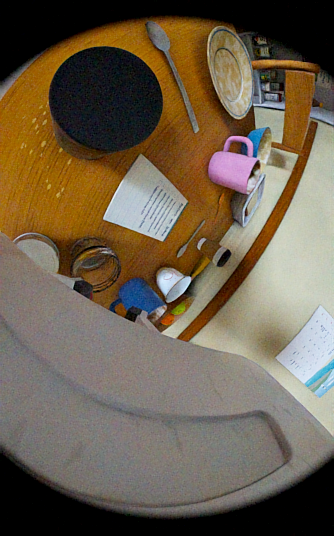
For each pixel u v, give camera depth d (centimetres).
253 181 20.9
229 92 8.7
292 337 32.8
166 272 30.4
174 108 9.2
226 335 48.3
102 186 12.2
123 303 25.2
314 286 30.9
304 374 24.5
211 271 56.2
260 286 44.0
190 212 27.3
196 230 33.4
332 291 25.5
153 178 15.7
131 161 12.3
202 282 57.8
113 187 13.2
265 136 18.4
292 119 12.7
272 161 41.7
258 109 41.2
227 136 17.6
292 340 32.3
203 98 9.1
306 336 29.0
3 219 5.5
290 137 19.3
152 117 5.0
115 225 17.1
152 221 21.1
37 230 9.3
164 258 31.8
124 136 5.2
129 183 14.0
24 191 6.1
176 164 16.6
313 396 17.4
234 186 20.2
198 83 6.7
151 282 34.6
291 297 36.2
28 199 6.8
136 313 8.1
